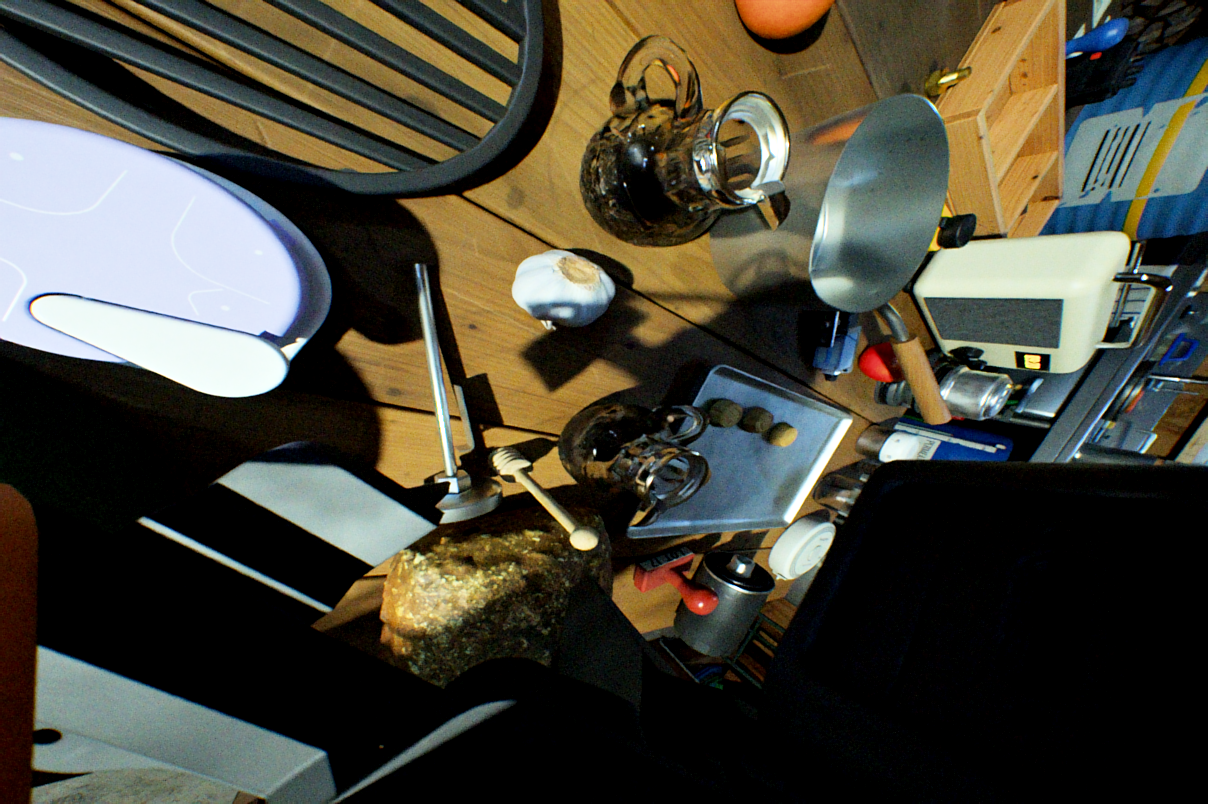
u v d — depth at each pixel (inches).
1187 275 47.30
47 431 4.61
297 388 7.12
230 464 6.82
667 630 83.04
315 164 5.93
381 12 5.68
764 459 17.03
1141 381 50.21
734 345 13.29
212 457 6.65
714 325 12.16
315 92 5.64
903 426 68.64
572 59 7.24
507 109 6.43
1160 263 47.59
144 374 5.82
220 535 2.14
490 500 8.02
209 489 2.24
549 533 9.32
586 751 2.03
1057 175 21.49
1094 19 20.37
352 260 6.63
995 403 17.72
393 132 6.27
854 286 11.98
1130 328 49.14
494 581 8.08
